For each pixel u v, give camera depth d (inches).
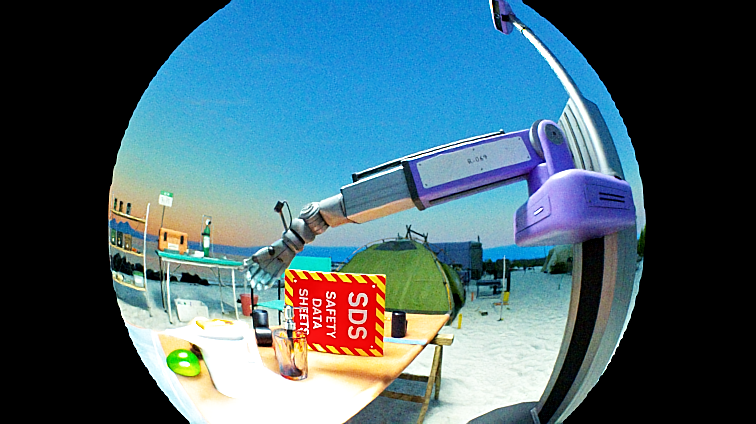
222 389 9.94
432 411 34.56
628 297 6.07
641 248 121.86
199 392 8.00
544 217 11.49
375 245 161.96
